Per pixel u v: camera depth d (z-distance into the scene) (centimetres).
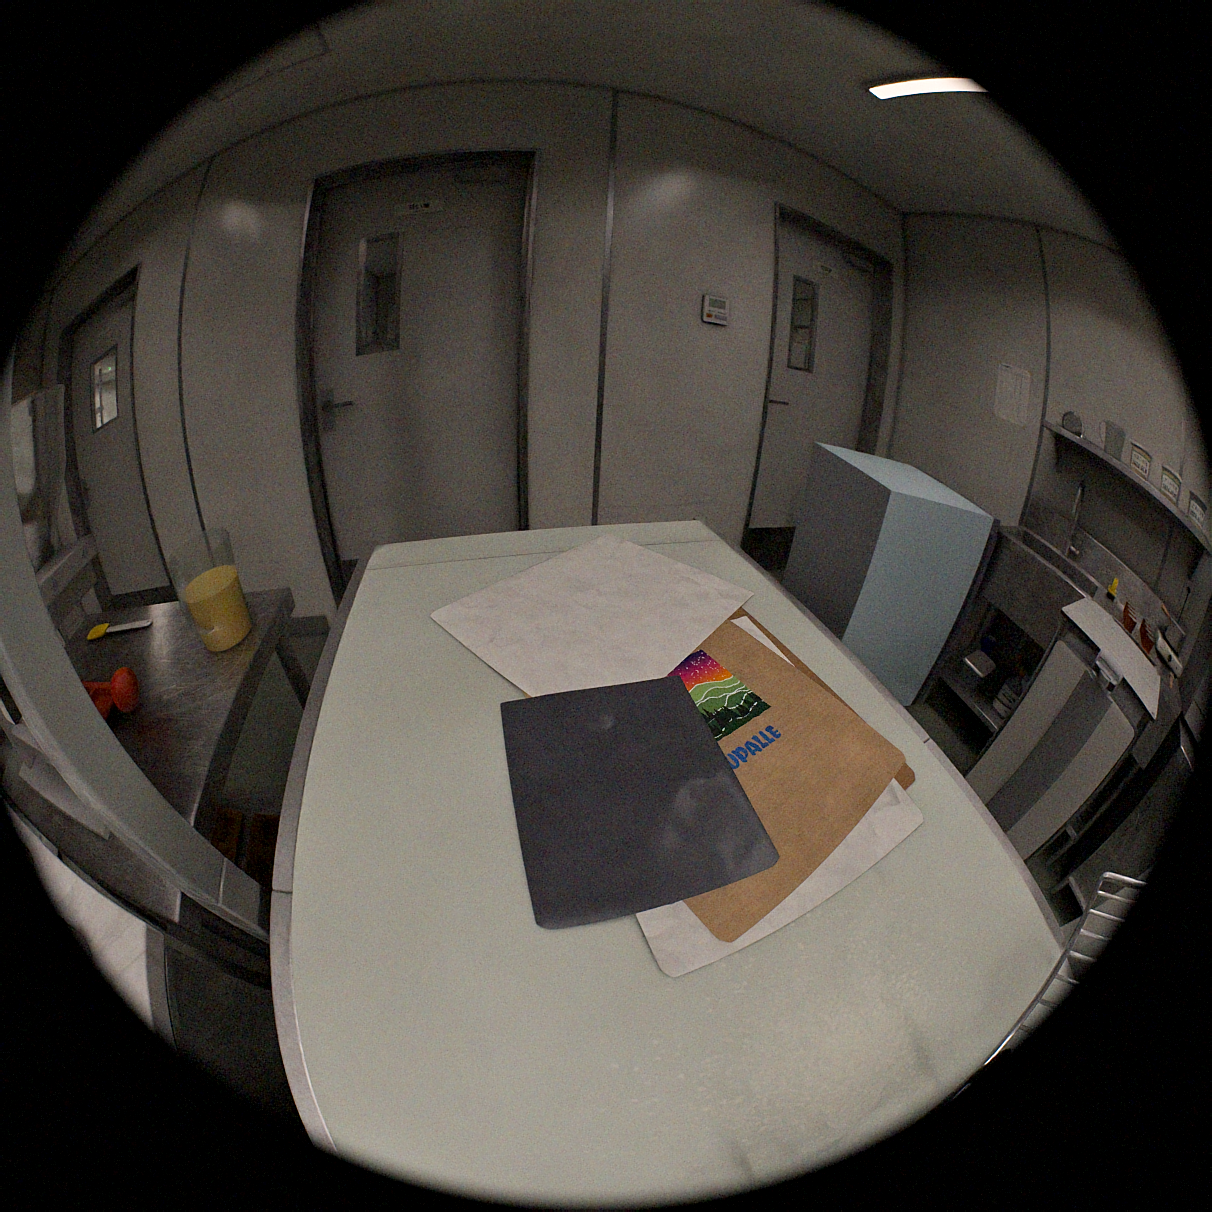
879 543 105.5
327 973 11.8
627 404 159.8
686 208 118.5
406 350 136.5
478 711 32.0
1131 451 40.1
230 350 99.4
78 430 72.9
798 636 41.9
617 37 39.1
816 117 66.4
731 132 95.5
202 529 128.9
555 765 27.6
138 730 27.2
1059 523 95.6
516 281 133.6
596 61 56.2
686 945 16.4
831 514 136.0
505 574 50.5
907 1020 7.5
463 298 132.0
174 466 110.2
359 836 20.8
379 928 15.6
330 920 15.0
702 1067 9.2
